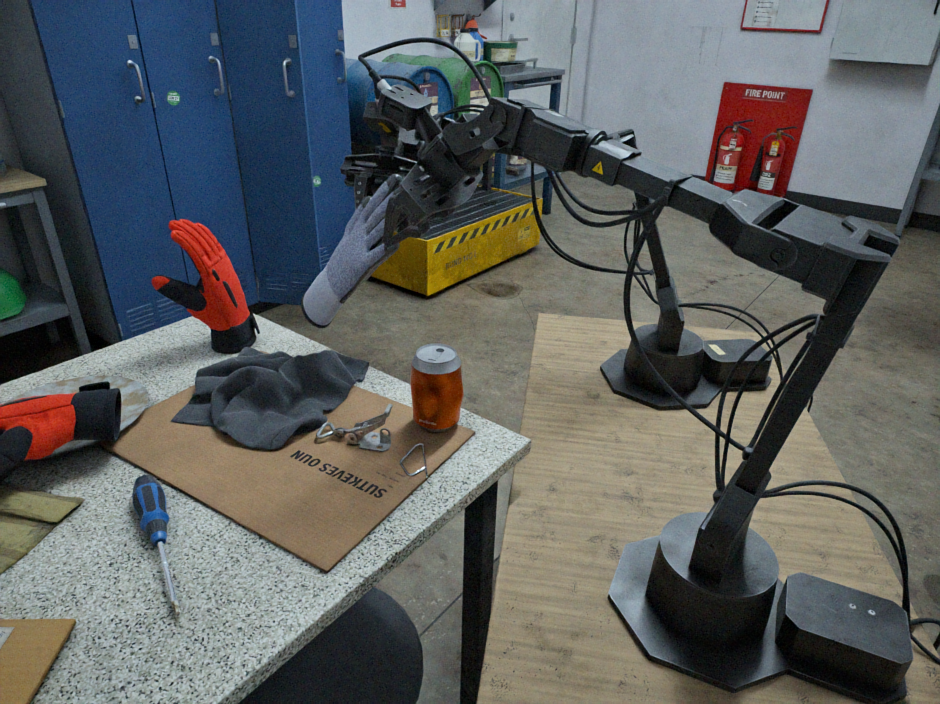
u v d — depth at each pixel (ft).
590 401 3.656
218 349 3.536
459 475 2.682
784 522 2.833
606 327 4.491
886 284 11.140
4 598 2.095
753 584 2.182
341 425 2.949
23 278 8.182
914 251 12.687
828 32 13.744
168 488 2.575
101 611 2.059
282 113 7.986
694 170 16.535
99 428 2.581
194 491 2.539
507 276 11.100
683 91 15.990
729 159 15.241
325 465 2.696
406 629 3.107
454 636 4.819
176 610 2.024
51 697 1.806
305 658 2.952
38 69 6.552
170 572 2.150
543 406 3.601
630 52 16.430
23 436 2.442
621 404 3.636
